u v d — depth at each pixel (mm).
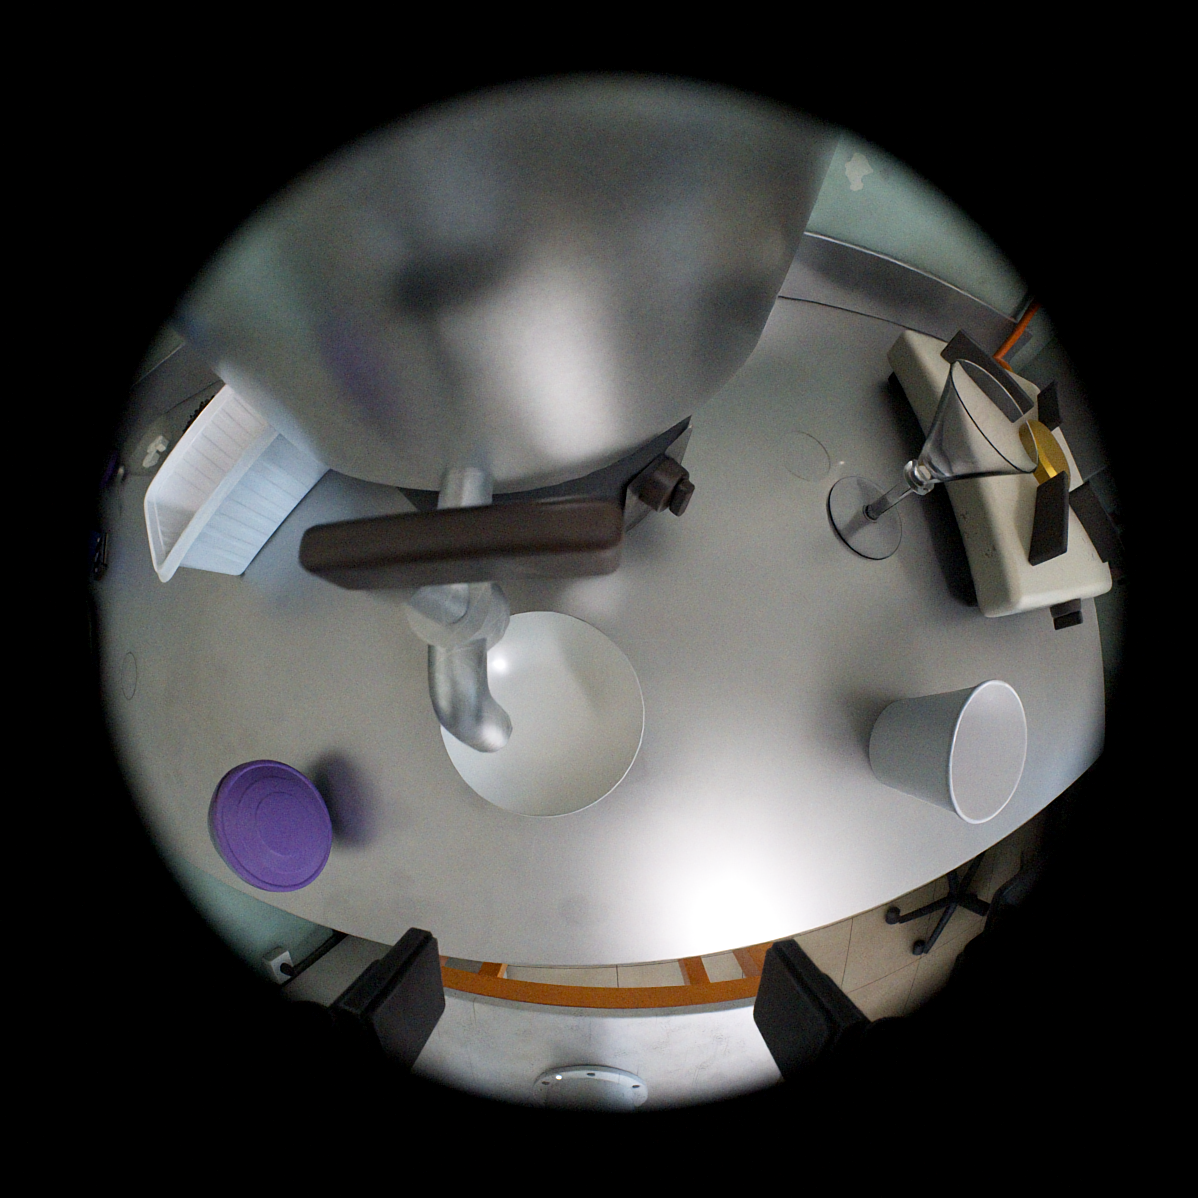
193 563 174
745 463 249
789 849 186
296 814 152
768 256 63
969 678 210
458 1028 215
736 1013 225
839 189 181
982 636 218
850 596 225
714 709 208
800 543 234
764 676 213
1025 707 202
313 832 158
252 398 66
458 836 188
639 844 188
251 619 217
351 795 191
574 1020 226
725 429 256
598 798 180
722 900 178
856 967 790
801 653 216
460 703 81
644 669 214
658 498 182
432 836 187
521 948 169
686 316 68
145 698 194
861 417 265
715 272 59
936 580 229
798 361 278
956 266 212
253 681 206
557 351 65
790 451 253
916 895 855
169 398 269
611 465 148
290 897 166
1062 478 155
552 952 169
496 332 56
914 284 249
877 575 229
